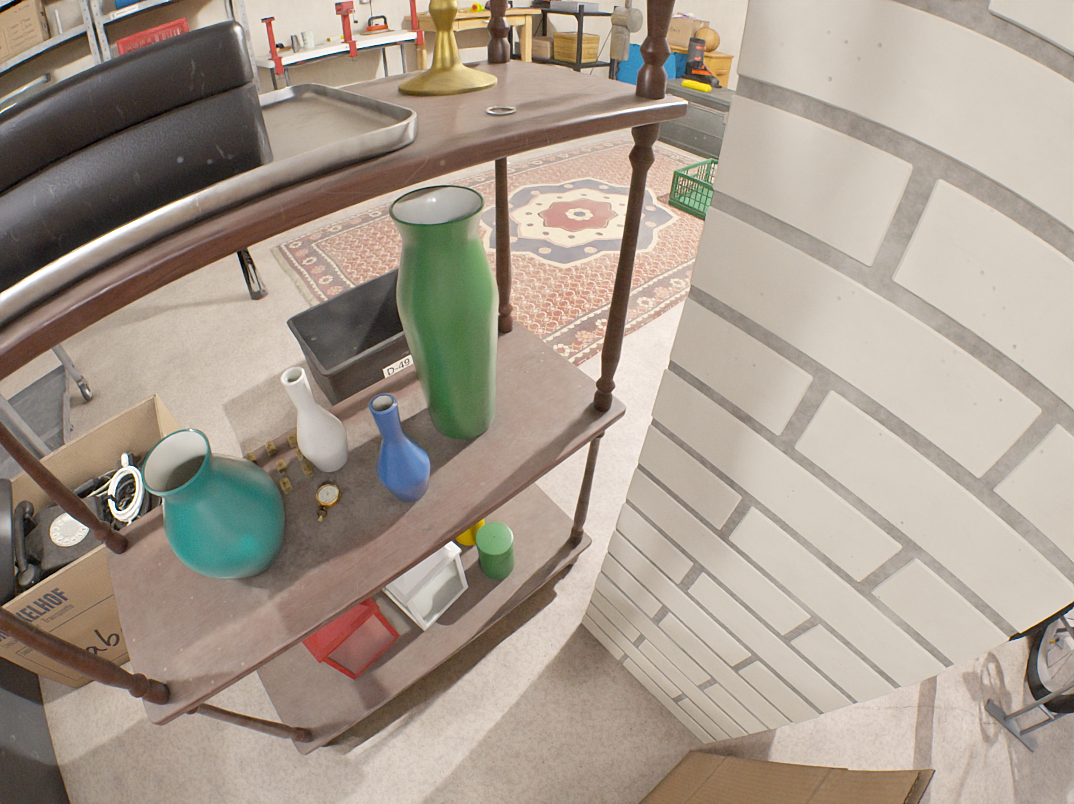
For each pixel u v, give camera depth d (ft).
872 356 0.807
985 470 0.678
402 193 7.869
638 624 2.318
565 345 5.048
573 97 1.124
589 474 2.502
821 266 0.815
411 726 2.577
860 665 1.149
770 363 1.018
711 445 1.302
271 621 1.420
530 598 3.218
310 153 0.700
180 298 5.802
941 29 0.431
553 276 5.964
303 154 0.693
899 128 0.572
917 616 0.921
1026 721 2.046
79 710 2.226
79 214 0.532
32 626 0.730
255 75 6.986
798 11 0.589
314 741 2.161
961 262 0.588
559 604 3.187
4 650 1.726
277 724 1.874
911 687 2.525
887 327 0.756
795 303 0.900
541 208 7.349
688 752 2.440
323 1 7.806
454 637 2.658
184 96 0.557
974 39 0.399
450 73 1.173
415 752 2.462
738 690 1.820
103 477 2.785
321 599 1.492
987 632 0.749
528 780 2.365
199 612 1.408
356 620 2.163
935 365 0.702
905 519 0.872
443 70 1.174
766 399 1.073
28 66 4.571
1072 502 0.527
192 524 1.231
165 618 1.371
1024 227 0.478
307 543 1.638
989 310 0.577
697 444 1.348
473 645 2.974
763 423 1.113
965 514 0.739
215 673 1.266
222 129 0.631
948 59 0.449
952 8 0.401
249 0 6.837
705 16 10.980
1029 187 0.441
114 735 2.181
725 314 1.067
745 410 1.143
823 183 0.729
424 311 1.470
